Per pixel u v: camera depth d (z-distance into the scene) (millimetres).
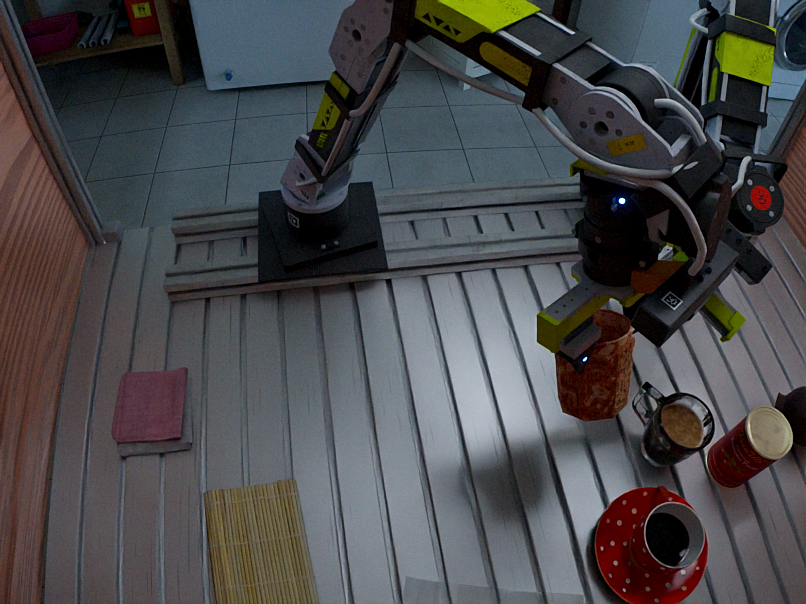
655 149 352
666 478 676
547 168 2104
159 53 2576
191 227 857
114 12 2323
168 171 2028
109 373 738
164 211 1901
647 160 362
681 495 668
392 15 433
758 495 657
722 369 777
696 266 382
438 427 715
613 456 695
